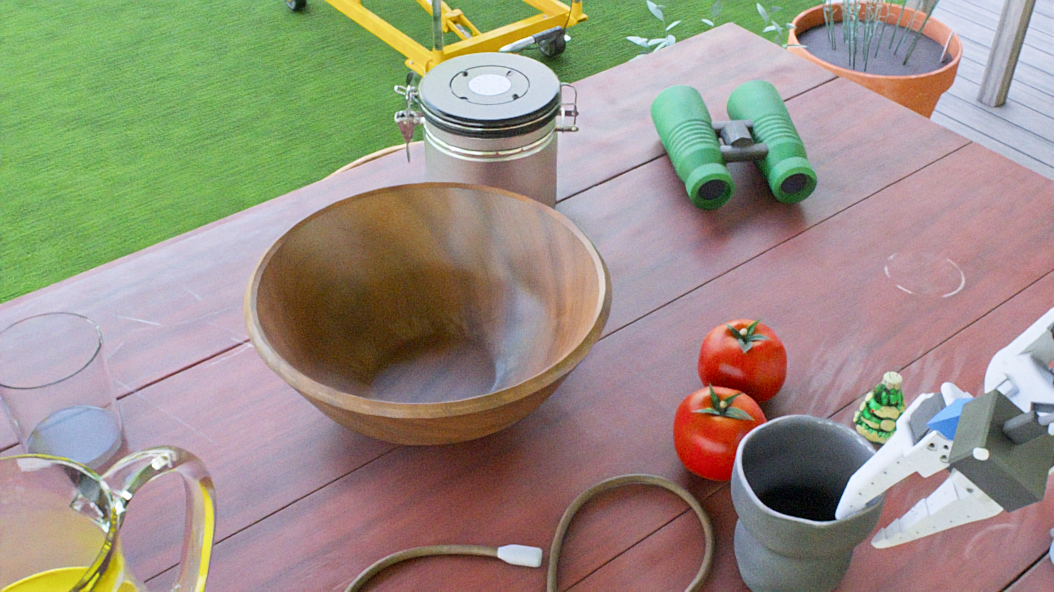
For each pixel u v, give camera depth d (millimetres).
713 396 790
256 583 731
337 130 2585
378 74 2787
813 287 966
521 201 888
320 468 807
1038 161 2482
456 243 911
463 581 733
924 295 958
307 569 740
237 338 915
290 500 785
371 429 746
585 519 772
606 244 1012
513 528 766
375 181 1090
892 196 1071
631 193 1074
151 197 2377
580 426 839
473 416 721
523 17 3030
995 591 727
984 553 750
